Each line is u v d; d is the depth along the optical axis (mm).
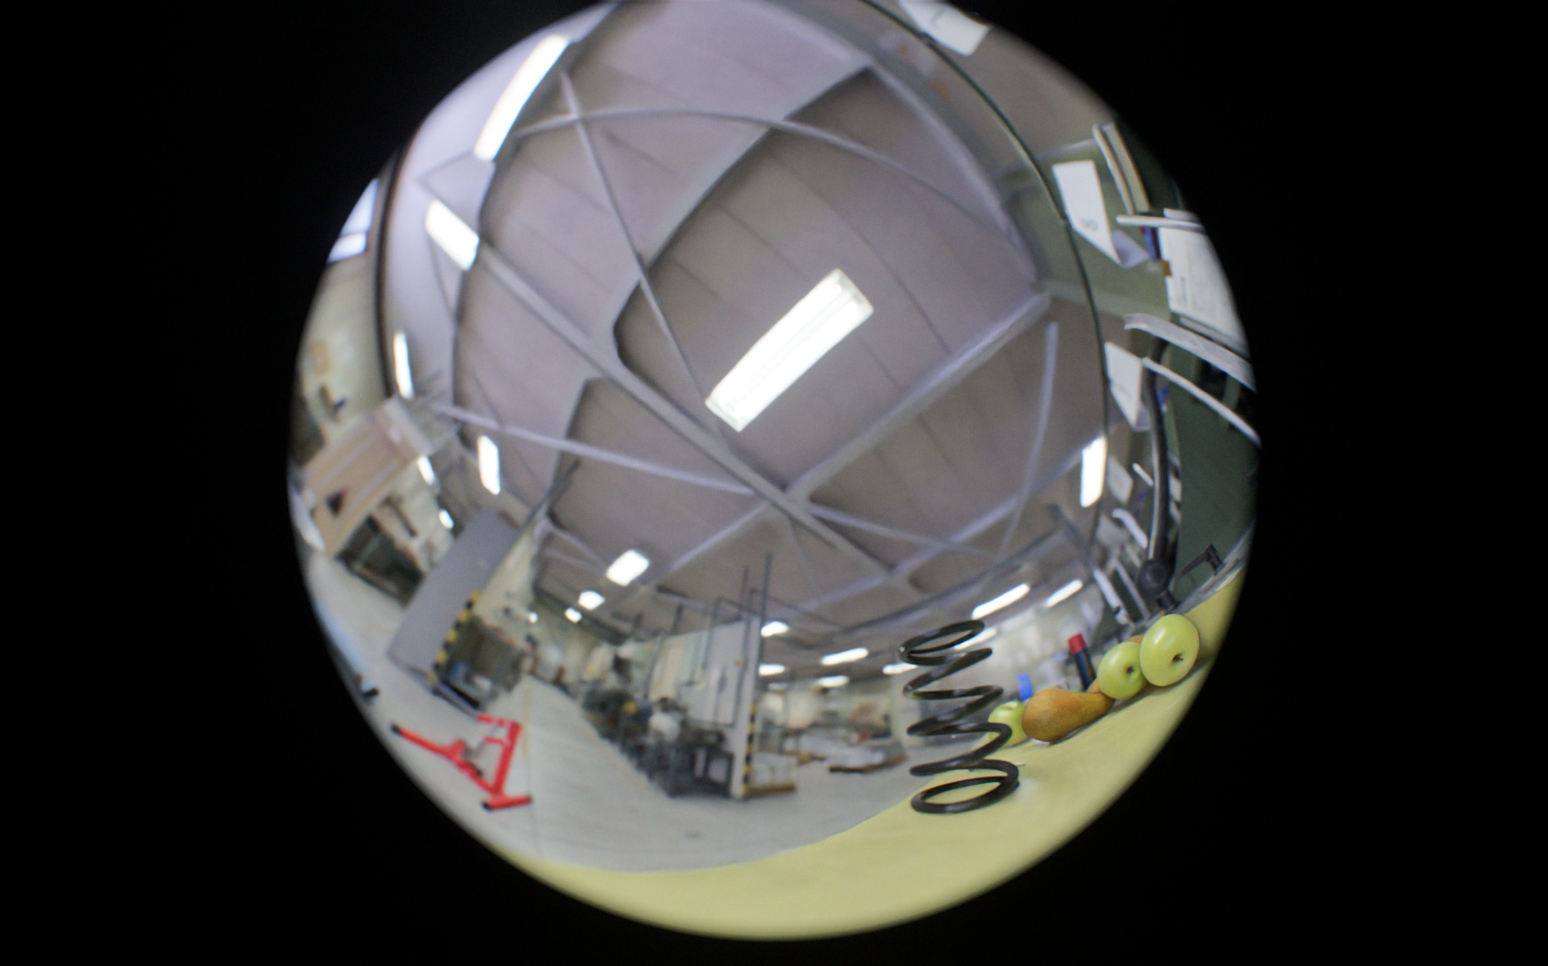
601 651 6410
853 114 877
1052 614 3257
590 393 2346
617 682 4266
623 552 4052
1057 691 136
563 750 1116
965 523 3073
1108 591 523
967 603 4664
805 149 1105
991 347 1633
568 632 7112
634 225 1453
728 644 2893
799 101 771
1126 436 1941
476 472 3399
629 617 6375
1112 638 473
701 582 4332
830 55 525
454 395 2286
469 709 424
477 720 651
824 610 4245
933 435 2363
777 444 2562
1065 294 1081
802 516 2826
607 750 1687
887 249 1500
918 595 3894
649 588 4370
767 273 1695
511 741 431
